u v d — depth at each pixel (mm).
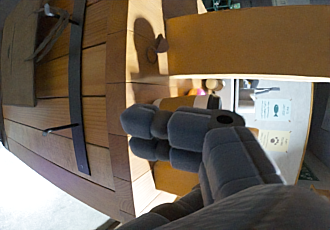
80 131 284
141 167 251
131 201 237
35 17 262
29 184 761
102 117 259
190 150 66
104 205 300
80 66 266
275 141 2453
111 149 236
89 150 287
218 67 276
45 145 379
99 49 245
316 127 4303
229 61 266
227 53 265
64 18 225
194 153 70
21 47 303
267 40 232
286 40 218
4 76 386
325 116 3904
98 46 245
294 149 2319
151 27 248
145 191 264
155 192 298
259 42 238
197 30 274
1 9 541
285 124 2354
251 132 52
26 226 691
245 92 739
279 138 2419
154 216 53
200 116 62
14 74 342
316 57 201
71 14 273
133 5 200
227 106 700
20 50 306
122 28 200
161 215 55
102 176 282
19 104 336
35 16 262
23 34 296
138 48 224
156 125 66
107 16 230
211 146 50
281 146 2414
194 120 60
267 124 2488
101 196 298
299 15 192
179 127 60
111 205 289
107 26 211
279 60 229
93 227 1189
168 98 260
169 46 294
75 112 284
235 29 247
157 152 78
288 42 218
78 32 258
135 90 227
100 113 260
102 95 270
